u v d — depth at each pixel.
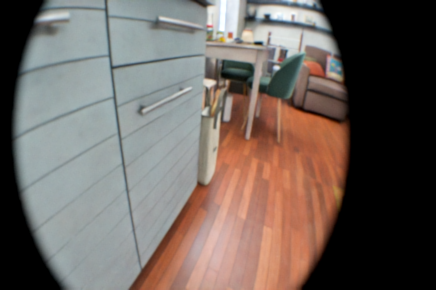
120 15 0.301
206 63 2.126
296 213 0.891
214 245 0.760
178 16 0.469
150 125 0.456
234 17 3.148
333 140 1.647
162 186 0.587
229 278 0.636
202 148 0.999
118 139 0.363
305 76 2.212
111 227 0.392
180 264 0.687
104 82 0.303
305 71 2.194
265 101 2.752
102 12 0.267
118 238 0.423
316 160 1.332
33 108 0.201
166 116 0.520
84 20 0.242
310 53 2.897
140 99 0.401
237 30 3.244
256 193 1.037
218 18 2.200
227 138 1.637
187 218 0.885
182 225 0.849
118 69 0.326
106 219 0.373
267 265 0.668
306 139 1.657
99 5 0.259
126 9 0.310
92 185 0.323
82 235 0.316
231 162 1.311
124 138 0.379
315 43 3.012
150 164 0.493
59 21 0.183
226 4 3.156
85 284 0.339
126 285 0.497
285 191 1.044
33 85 0.195
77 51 0.245
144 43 0.374
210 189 1.066
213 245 0.760
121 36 0.315
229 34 1.921
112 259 0.415
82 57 0.255
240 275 0.643
